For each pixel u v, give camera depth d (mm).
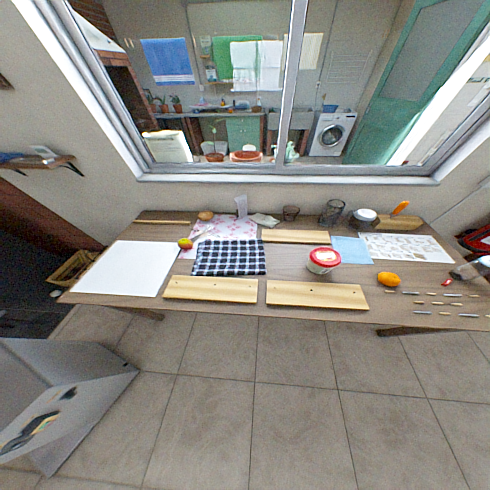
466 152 684
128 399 957
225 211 1062
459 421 868
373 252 795
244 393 964
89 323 1259
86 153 788
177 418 900
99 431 873
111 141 732
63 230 1387
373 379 994
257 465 786
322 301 616
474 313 589
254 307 622
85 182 939
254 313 607
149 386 995
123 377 922
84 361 850
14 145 779
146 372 1043
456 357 1060
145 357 1098
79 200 1070
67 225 1317
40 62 531
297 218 993
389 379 992
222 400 945
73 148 771
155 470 783
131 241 884
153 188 943
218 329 1209
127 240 894
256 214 1001
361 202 925
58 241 1561
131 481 763
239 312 611
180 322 1249
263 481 755
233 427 872
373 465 778
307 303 612
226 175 890
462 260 751
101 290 684
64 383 638
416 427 857
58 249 1712
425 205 912
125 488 750
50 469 776
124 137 777
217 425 878
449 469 766
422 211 949
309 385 982
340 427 864
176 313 1297
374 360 1059
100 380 780
